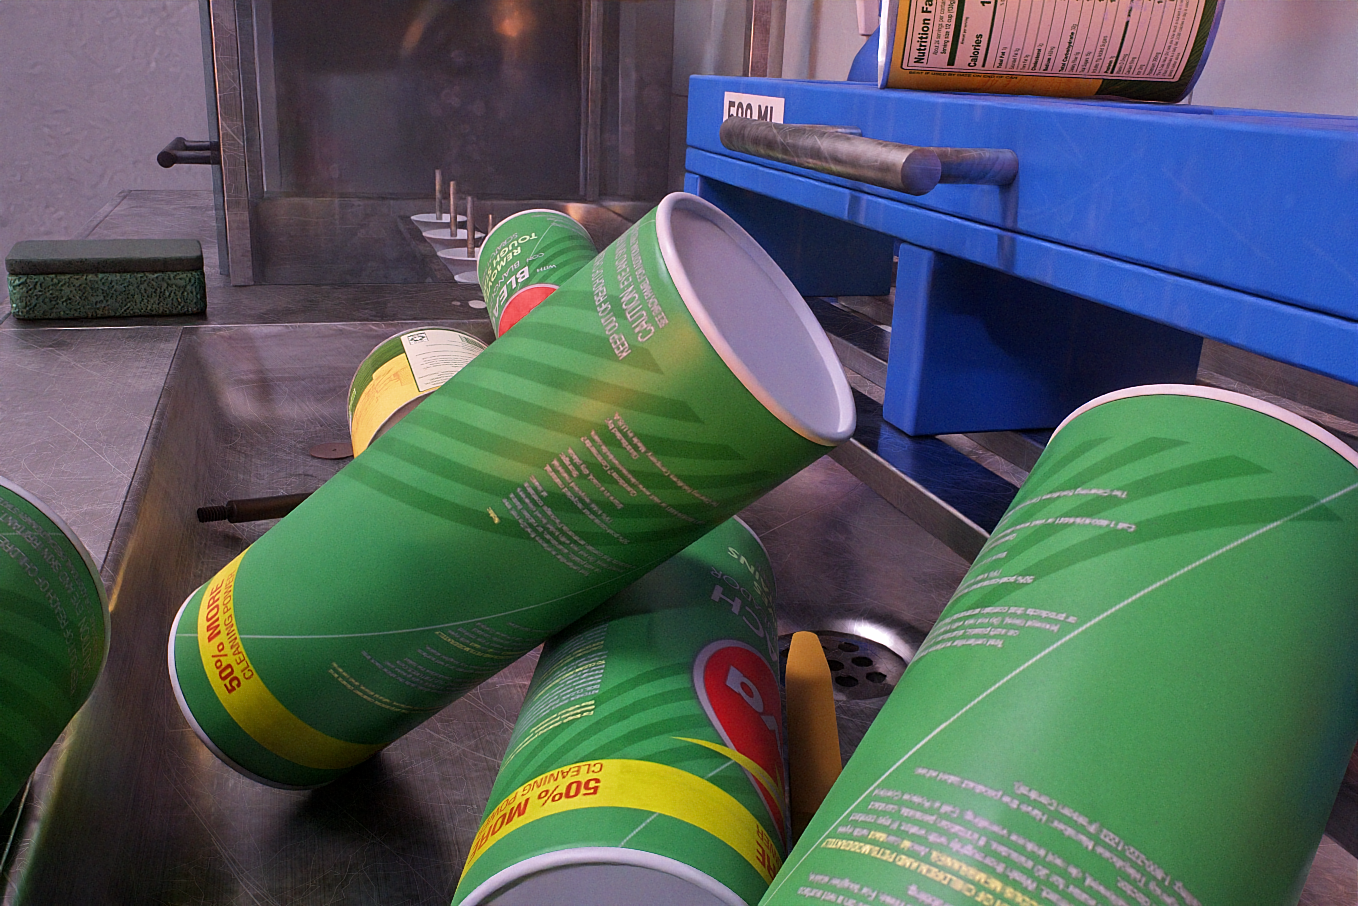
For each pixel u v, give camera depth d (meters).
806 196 0.454
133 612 0.337
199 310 0.647
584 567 0.263
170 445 0.465
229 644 0.296
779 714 0.294
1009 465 0.602
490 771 0.336
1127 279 0.282
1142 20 0.373
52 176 1.331
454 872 0.294
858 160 0.315
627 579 0.275
